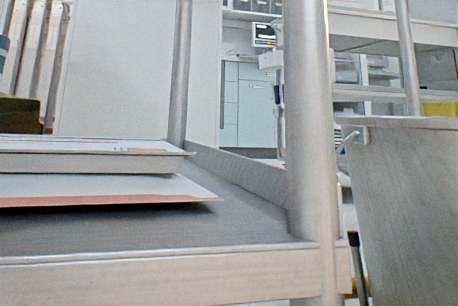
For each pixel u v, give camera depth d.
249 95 3.435
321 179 0.230
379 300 0.424
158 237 0.215
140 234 0.219
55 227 0.226
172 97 0.649
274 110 2.130
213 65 1.622
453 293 0.352
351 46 2.224
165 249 0.198
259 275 0.206
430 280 0.367
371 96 1.897
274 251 0.212
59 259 0.184
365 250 0.455
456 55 2.162
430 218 0.373
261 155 3.379
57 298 0.179
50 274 0.181
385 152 0.416
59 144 0.359
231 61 3.484
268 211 0.286
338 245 0.222
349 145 0.479
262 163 0.340
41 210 0.263
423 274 0.372
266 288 0.205
